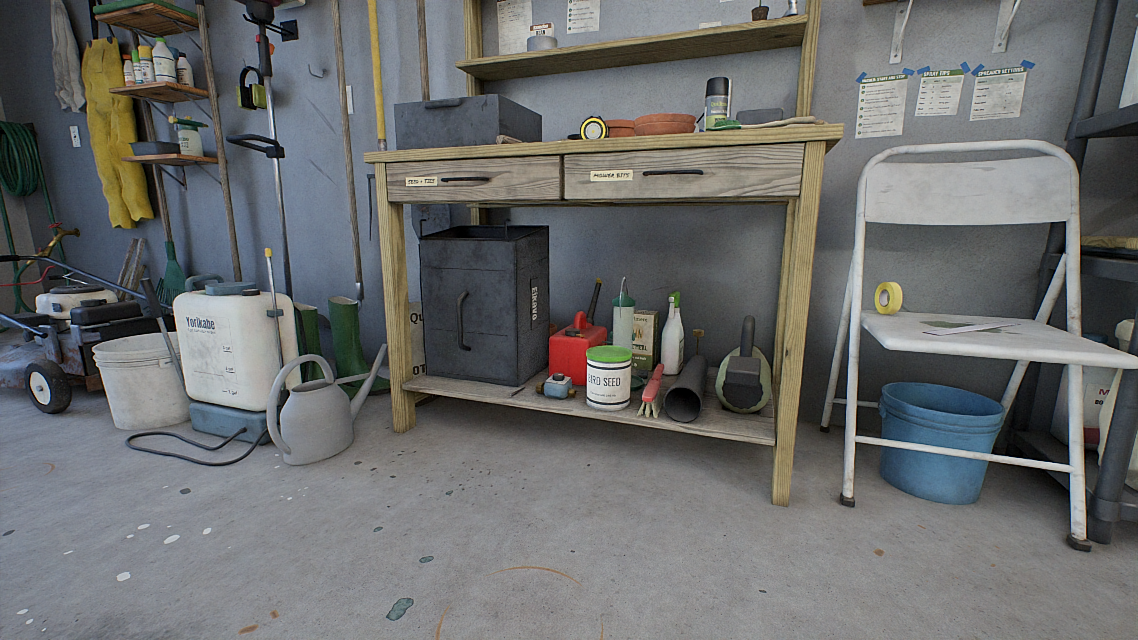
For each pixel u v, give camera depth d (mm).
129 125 2581
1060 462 1220
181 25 2334
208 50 2304
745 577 959
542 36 1633
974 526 1126
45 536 1085
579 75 1772
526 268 1522
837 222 1565
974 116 1396
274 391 1324
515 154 1268
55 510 1181
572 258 1910
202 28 2279
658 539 1071
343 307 1945
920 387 1382
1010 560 1015
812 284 1623
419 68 1998
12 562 1004
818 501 1220
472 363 1576
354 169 2208
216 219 2587
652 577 957
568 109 1809
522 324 1528
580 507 1189
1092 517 1078
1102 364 920
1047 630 844
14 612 878
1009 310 1450
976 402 1295
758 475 1343
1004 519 1154
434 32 1945
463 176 1347
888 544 1061
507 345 1518
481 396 1465
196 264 2709
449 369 1614
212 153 2508
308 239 2383
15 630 840
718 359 1779
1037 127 1354
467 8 1792
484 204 1809
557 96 1815
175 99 2466
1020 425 1399
